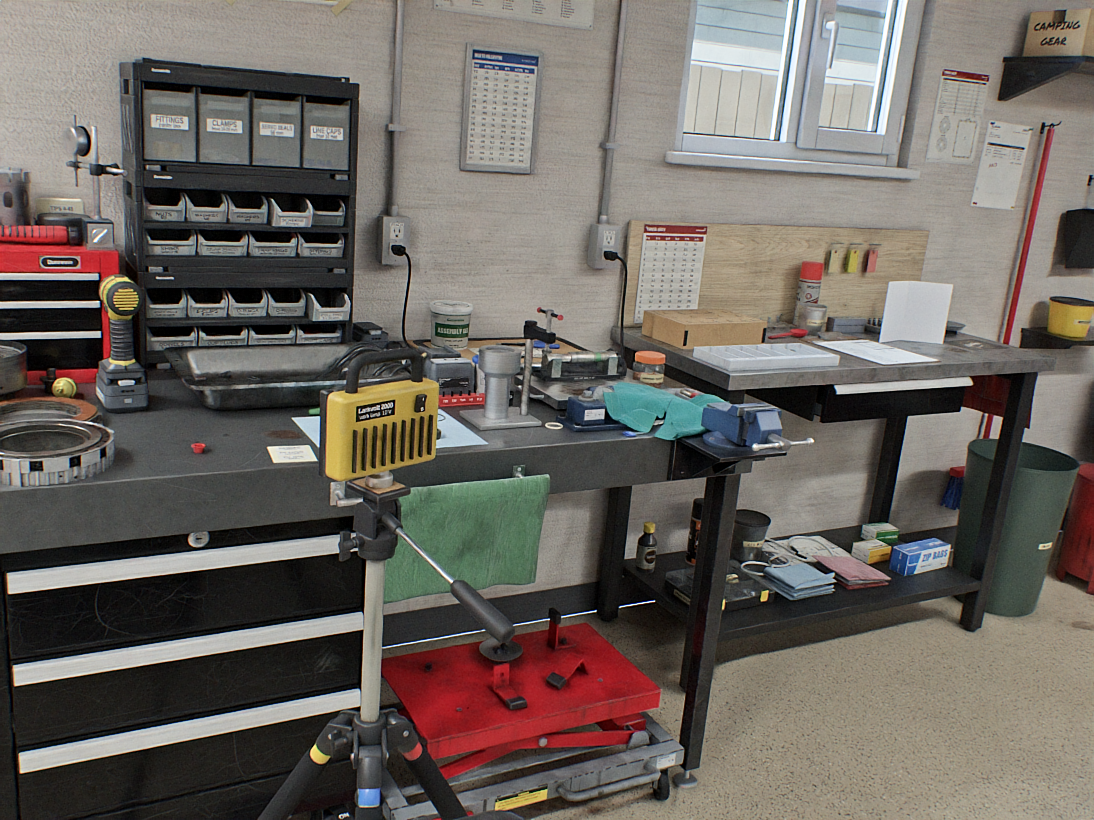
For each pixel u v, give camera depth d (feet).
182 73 6.771
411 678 7.363
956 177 11.213
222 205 7.210
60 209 7.065
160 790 5.901
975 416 12.489
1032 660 10.309
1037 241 12.116
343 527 5.951
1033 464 11.659
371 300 8.510
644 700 7.456
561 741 7.287
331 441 4.042
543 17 8.503
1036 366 9.885
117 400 6.167
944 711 9.232
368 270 8.425
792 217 10.316
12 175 6.583
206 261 7.175
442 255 8.689
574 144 8.969
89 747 5.551
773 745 8.494
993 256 11.839
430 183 8.462
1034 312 12.452
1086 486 11.902
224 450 5.702
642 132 9.249
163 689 5.736
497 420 6.575
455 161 8.508
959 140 11.068
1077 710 9.442
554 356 7.423
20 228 6.504
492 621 3.908
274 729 6.133
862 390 8.865
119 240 7.490
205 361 7.064
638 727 7.804
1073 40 10.449
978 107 11.061
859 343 9.804
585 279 9.404
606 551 10.179
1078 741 8.939
